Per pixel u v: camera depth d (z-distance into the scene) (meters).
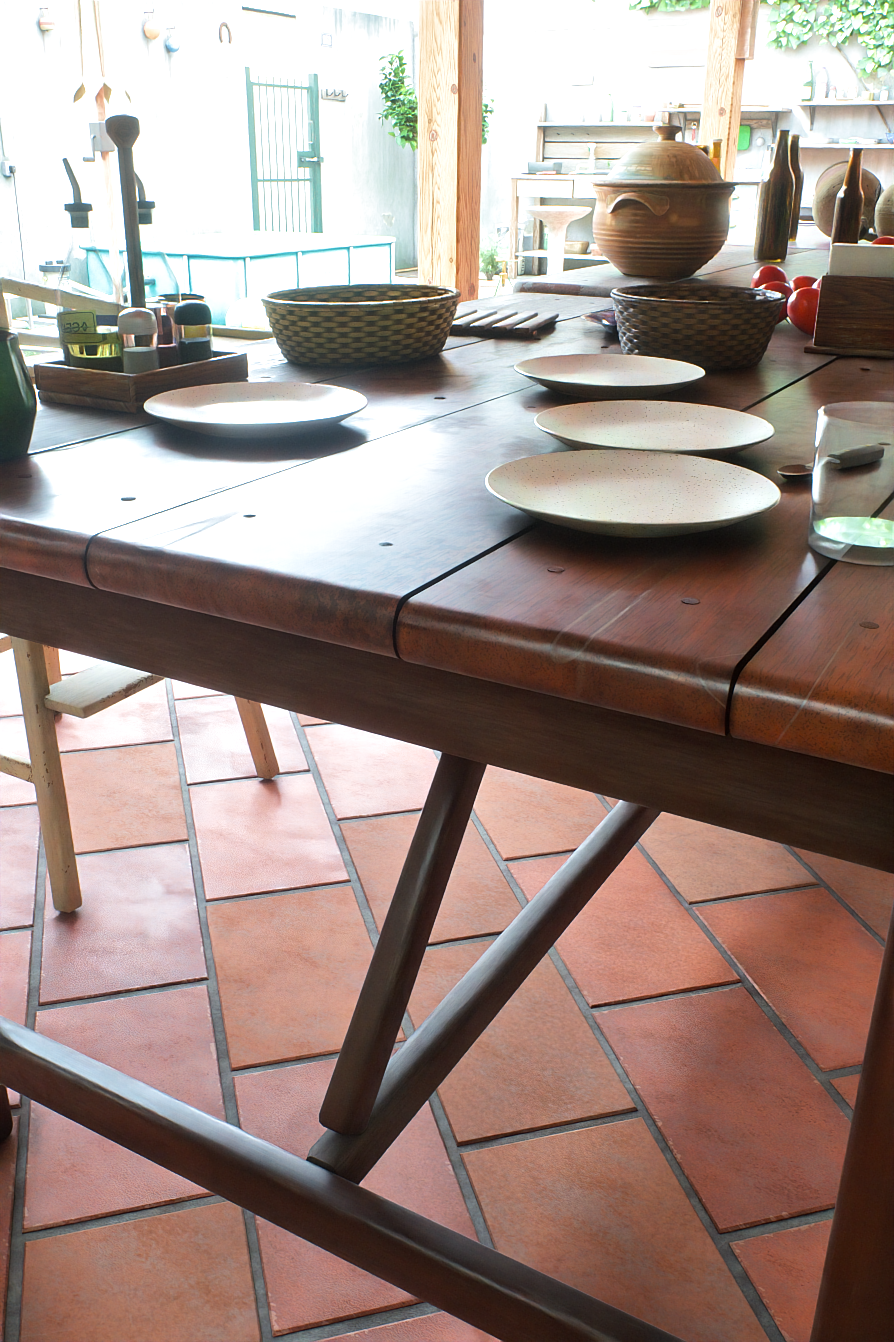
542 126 10.451
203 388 1.150
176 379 1.166
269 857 1.862
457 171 3.644
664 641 0.614
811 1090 1.407
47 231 7.755
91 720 2.303
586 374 1.311
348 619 0.681
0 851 1.871
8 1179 1.274
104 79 4.995
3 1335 1.109
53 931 1.681
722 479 0.862
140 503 0.846
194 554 0.739
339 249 8.192
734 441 1.000
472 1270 0.952
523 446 1.019
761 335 1.386
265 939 1.668
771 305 1.364
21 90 7.366
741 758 0.677
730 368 1.397
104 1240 1.204
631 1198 1.259
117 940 1.663
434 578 0.700
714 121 5.682
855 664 0.587
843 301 1.486
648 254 2.218
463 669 0.656
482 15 3.573
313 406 1.129
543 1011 1.533
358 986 1.575
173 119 8.505
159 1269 1.173
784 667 0.583
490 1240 1.212
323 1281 1.163
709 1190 1.269
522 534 0.792
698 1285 1.163
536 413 1.150
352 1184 1.030
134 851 1.875
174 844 1.900
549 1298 0.929
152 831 1.930
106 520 0.806
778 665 0.585
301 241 9.157
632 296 1.382
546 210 7.824
